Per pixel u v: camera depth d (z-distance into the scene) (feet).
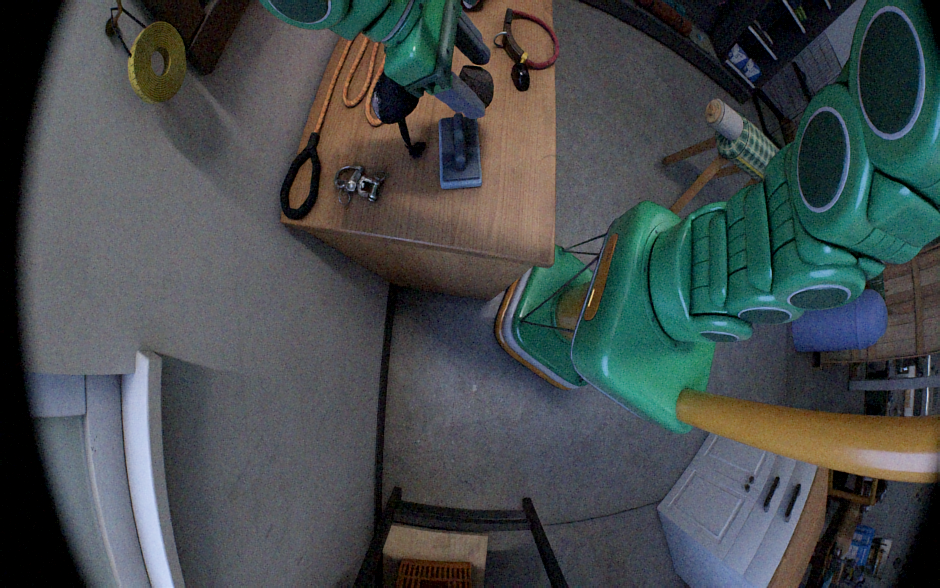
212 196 0.630
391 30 0.526
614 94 4.880
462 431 3.429
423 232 1.163
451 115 1.283
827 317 3.680
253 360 0.918
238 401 0.794
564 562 3.240
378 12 0.446
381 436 3.122
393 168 1.192
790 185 0.423
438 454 3.325
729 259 0.752
